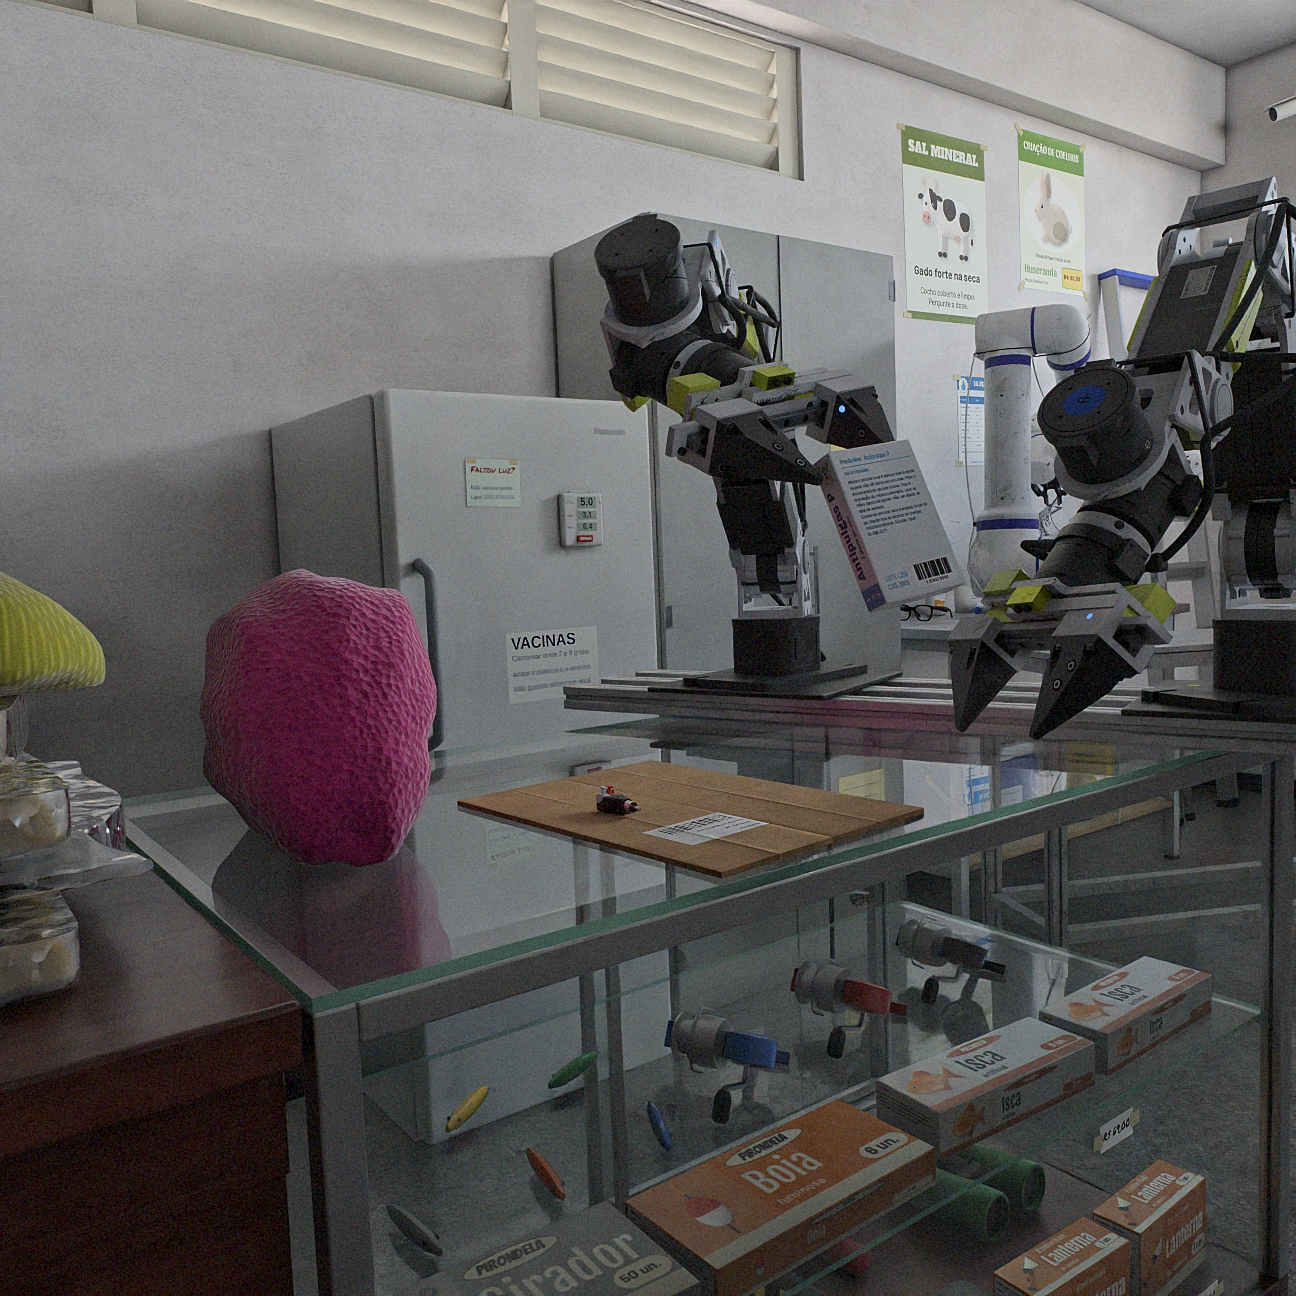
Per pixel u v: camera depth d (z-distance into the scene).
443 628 1.940
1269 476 0.964
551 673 2.075
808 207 3.256
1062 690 0.679
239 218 2.300
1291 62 4.244
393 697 0.746
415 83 2.574
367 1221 0.527
